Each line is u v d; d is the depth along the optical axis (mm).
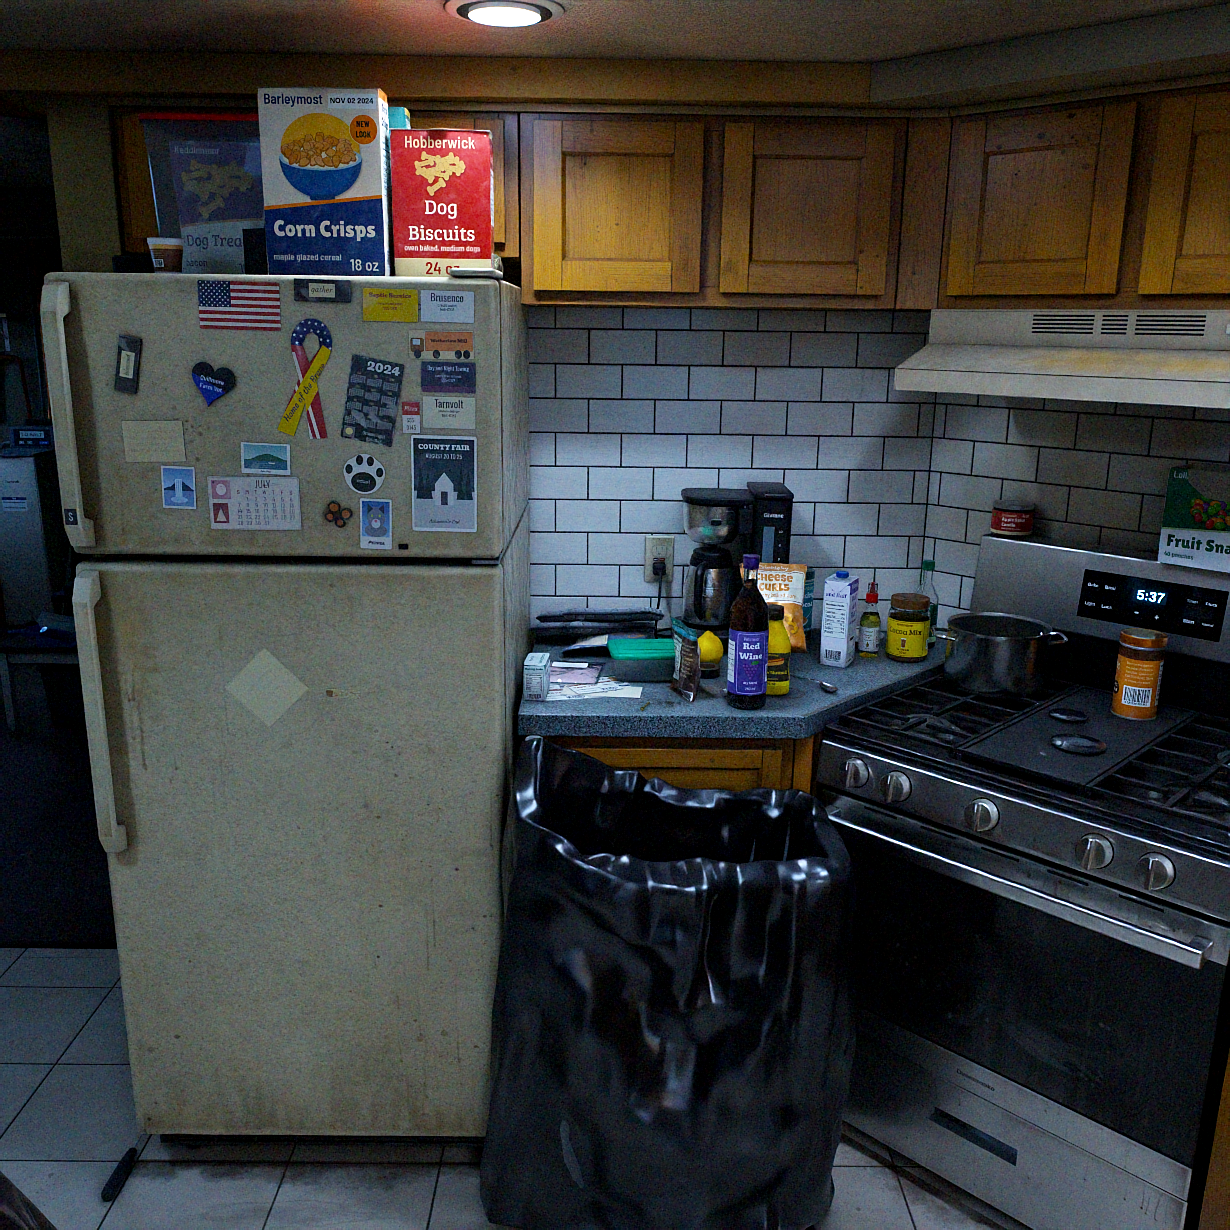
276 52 2110
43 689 5162
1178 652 2237
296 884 2047
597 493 2694
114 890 2049
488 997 2108
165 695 1955
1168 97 1922
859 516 2712
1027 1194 2057
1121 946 1844
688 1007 1877
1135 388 1904
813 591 2668
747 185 2221
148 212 2226
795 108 2193
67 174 2209
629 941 1827
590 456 2672
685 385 2632
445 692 1957
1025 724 2167
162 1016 2114
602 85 2135
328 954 2084
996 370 2076
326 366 1817
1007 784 1941
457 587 1910
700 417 2650
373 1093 2159
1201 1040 1778
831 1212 2176
